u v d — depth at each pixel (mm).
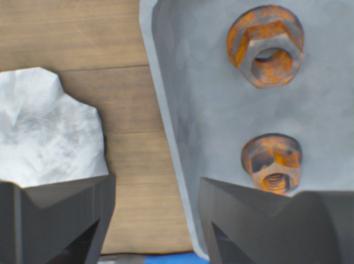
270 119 287
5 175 308
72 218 78
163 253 416
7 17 249
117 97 286
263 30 222
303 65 257
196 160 296
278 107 280
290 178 285
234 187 97
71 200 77
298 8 232
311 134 295
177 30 237
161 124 300
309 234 50
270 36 215
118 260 403
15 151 288
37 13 246
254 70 229
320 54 251
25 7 244
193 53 255
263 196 84
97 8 242
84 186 90
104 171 324
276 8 227
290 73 226
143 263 400
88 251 91
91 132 294
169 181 342
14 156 295
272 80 231
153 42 201
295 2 230
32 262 60
